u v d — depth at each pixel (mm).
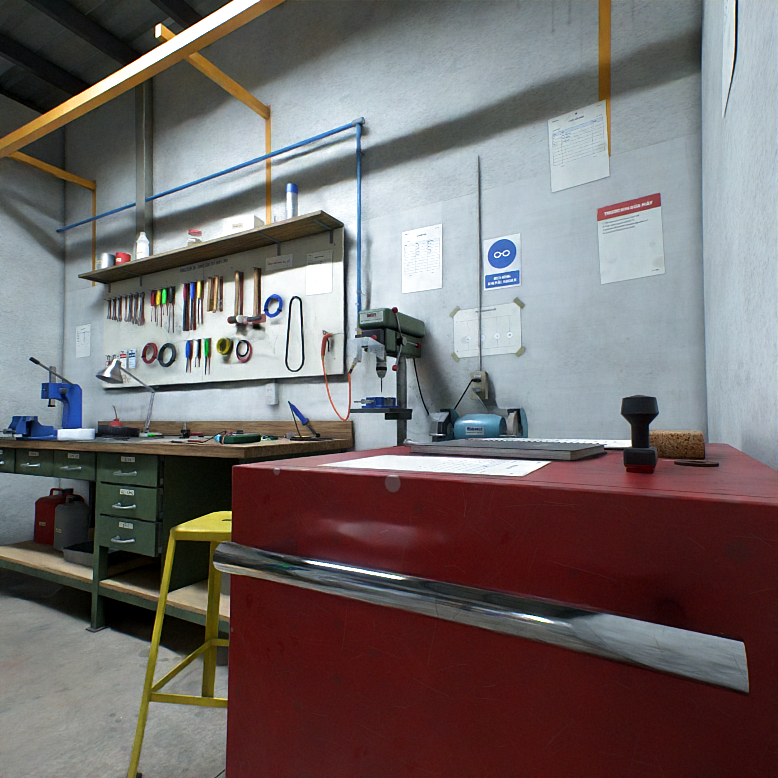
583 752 315
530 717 332
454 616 296
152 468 2084
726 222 957
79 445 2332
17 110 3622
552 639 268
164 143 3247
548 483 345
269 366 2664
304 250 2565
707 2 1486
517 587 339
